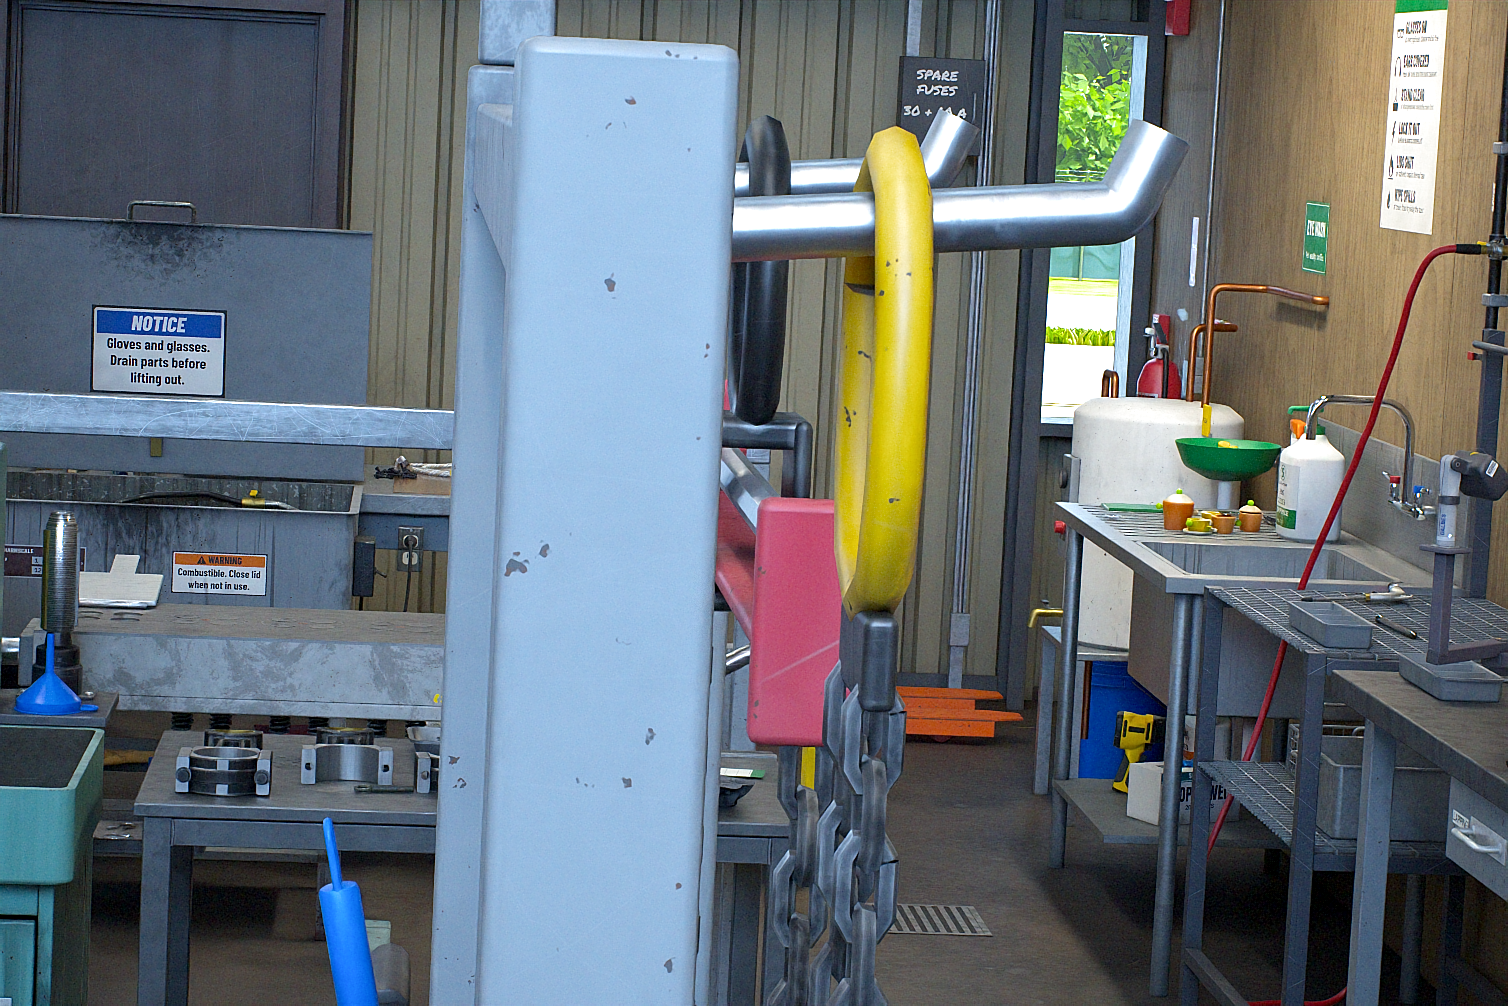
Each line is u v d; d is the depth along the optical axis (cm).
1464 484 576.2
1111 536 838.6
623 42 82.9
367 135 1133.6
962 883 887.2
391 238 1137.8
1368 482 853.1
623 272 83.2
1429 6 833.8
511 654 84.0
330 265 827.9
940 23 1147.4
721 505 161.5
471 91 195.6
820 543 117.8
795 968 118.9
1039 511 1164.1
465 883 200.2
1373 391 869.1
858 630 102.7
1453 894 766.0
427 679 565.5
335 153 1113.6
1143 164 102.8
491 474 197.9
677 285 83.4
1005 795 1004.8
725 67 82.9
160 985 481.4
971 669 1168.5
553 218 83.0
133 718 1056.4
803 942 118.9
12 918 537.4
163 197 1123.5
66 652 528.0
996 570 1165.1
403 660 564.8
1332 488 843.7
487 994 84.9
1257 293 994.0
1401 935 826.0
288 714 564.3
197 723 1053.5
